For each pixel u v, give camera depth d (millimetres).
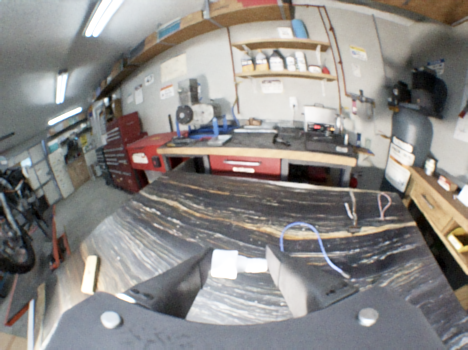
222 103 1488
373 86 728
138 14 506
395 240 256
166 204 703
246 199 687
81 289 189
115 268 342
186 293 61
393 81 537
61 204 2051
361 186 1245
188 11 758
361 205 501
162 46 1137
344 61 772
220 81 1376
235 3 598
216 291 321
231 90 1387
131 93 1866
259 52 967
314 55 892
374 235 337
